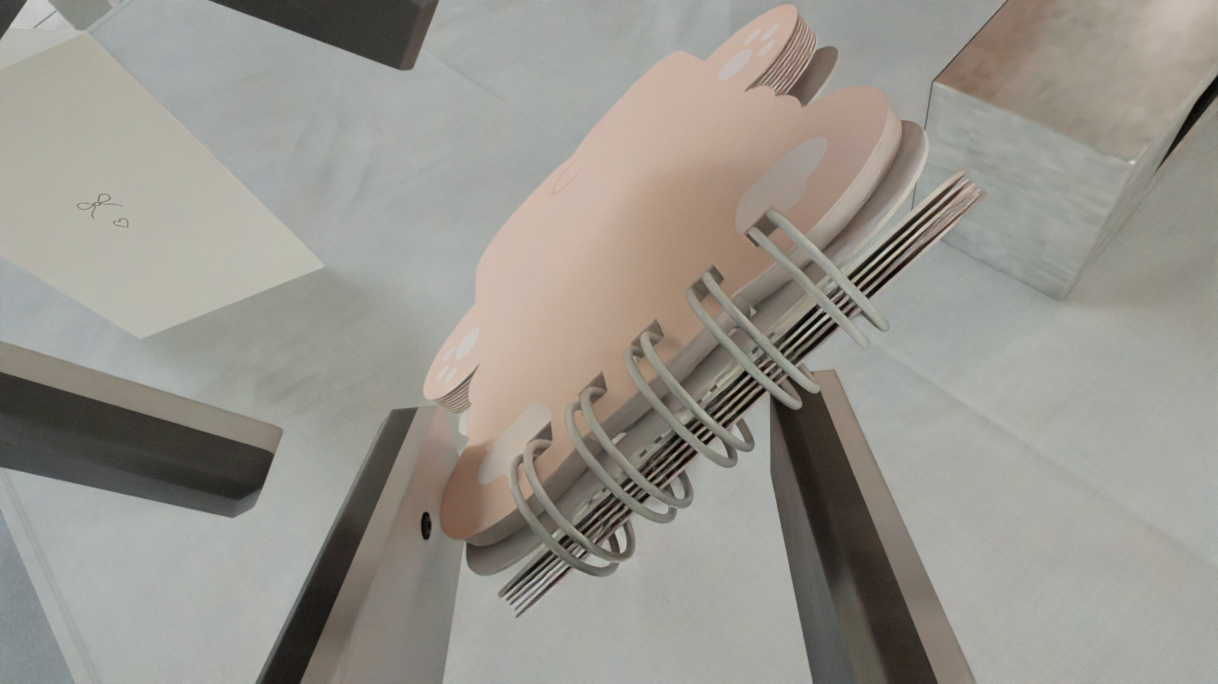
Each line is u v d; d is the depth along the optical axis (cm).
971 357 34.0
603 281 11.6
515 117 48.4
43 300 51.6
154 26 64.5
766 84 12.3
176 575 39.0
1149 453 30.4
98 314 49.6
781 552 32.1
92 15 171.5
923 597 7.1
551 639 32.8
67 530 42.0
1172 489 29.6
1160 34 28.0
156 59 62.0
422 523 9.9
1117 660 27.5
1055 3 29.9
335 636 7.6
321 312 44.8
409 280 44.3
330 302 45.0
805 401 10.0
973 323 34.7
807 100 12.2
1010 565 29.8
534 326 12.6
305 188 50.2
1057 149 27.7
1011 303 34.7
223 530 39.5
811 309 8.0
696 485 34.4
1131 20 28.6
